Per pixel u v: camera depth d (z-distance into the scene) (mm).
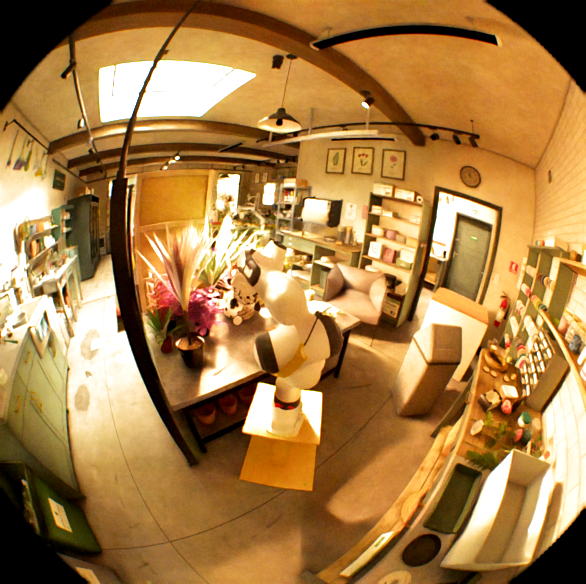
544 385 482
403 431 1493
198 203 1547
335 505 919
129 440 1029
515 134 802
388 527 614
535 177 1145
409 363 1698
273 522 777
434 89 970
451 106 1124
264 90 1721
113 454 838
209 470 1061
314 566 455
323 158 3754
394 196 2791
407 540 224
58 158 1170
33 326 605
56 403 701
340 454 1322
